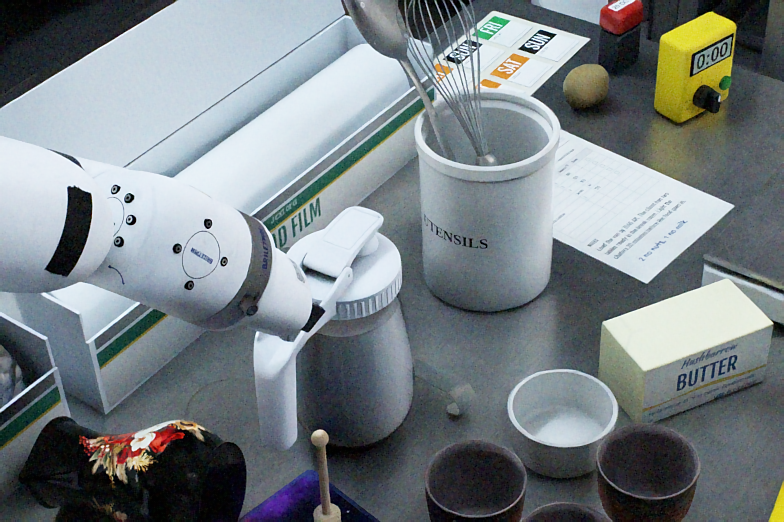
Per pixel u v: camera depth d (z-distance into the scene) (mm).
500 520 995
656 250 1316
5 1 3076
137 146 1271
